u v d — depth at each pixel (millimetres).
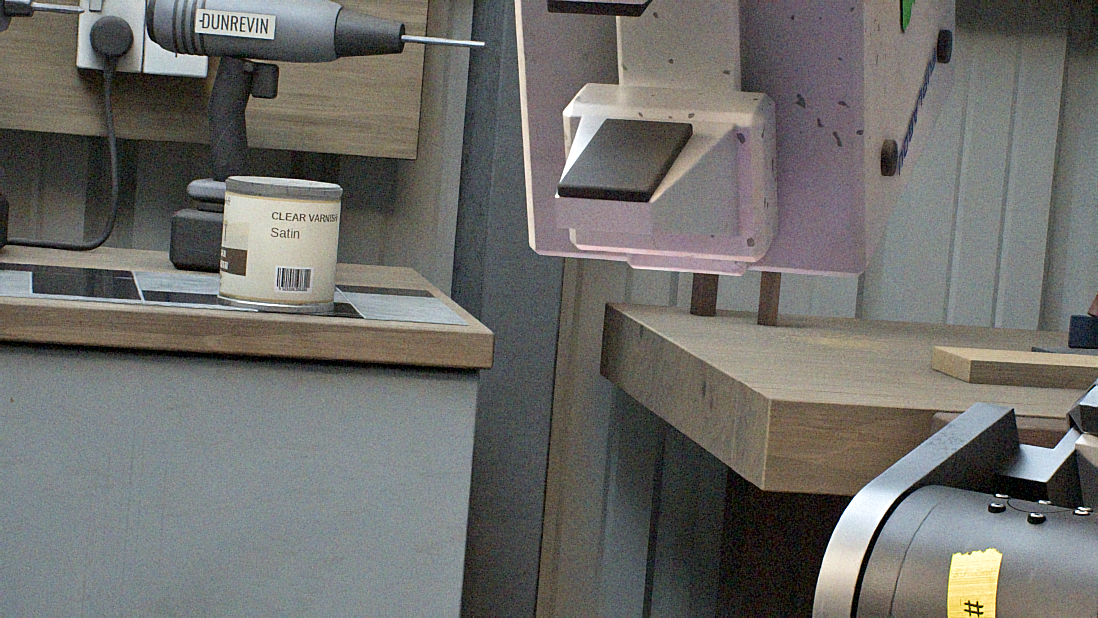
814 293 3027
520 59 492
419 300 2547
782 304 3020
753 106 470
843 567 707
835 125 481
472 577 2788
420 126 2937
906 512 711
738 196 472
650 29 477
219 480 2353
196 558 2356
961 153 3038
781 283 3017
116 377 2331
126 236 2909
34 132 2874
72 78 2792
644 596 3029
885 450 2278
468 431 2384
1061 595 678
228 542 2360
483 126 2815
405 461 2377
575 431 2996
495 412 2776
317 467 2366
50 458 2329
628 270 2991
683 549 3042
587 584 3015
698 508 3027
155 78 2805
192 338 2323
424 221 2948
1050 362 2495
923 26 527
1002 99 3037
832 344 2681
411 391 2372
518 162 2755
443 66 2935
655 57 479
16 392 2319
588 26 485
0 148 2870
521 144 2754
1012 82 3037
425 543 2387
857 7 472
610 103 474
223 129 2655
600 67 488
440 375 2375
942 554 697
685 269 493
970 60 3030
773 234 481
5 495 2326
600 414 2999
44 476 2329
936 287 3046
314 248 2374
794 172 486
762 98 473
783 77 480
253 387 2350
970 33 3025
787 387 2331
